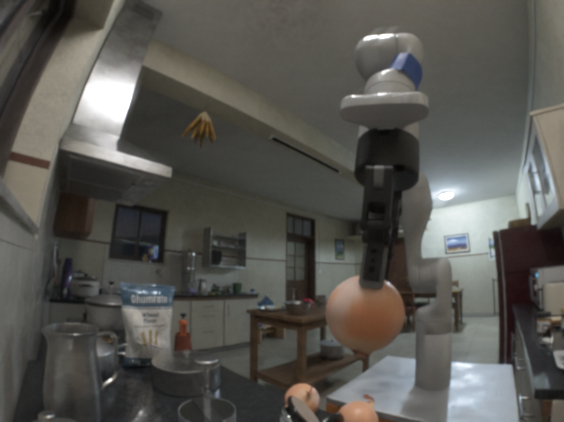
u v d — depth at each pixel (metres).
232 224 4.683
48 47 0.624
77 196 1.329
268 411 0.496
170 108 2.387
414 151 0.259
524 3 1.062
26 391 0.370
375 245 0.220
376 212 0.249
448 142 2.942
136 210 3.554
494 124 2.434
